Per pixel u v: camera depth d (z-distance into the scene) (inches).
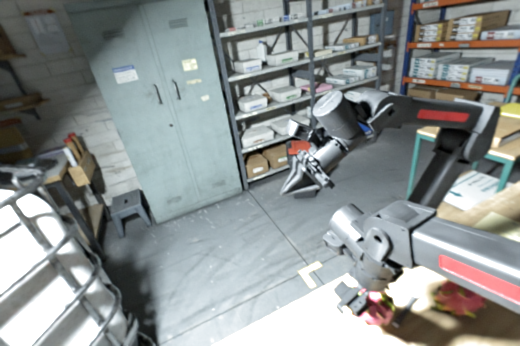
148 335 59.56
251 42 102.87
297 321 24.37
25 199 33.46
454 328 21.71
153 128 82.56
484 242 10.18
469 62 113.76
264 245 78.18
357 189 94.93
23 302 31.34
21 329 31.24
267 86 112.88
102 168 99.48
